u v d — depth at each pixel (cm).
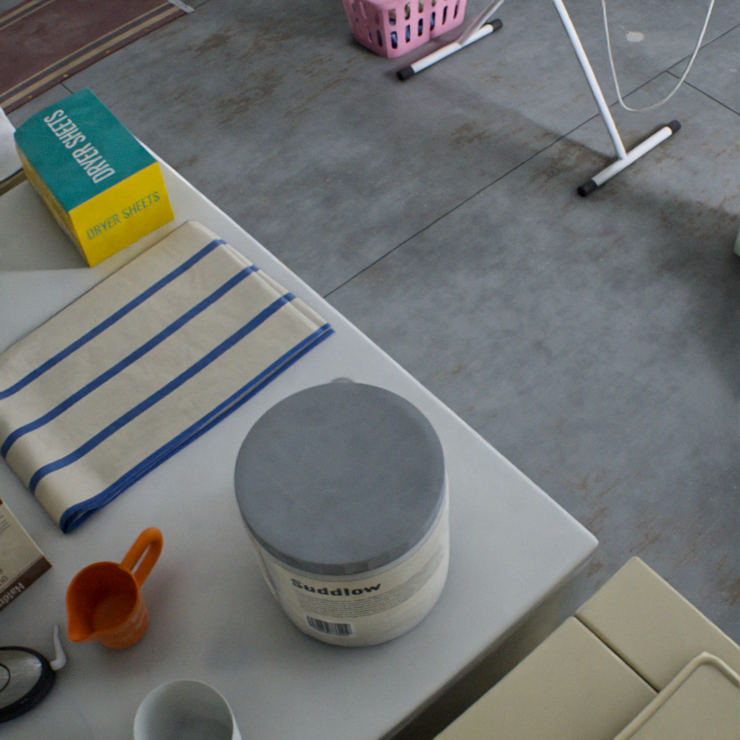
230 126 242.7
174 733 62.2
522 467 178.7
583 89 242.9
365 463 58.7
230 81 254.7
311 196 224.6
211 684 64.7
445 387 190.4
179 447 76.3
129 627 64.1
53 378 80.8
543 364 192.0
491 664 69.8
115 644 65.4
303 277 209.8
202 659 65.9
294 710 63.3
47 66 268.8
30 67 269.7
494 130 234.6
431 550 59.3
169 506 73.4
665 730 58.4
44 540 72.2
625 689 62.4
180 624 67.6
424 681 64.0
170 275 86.7
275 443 60.0
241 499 57.8
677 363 189.9
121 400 78.9
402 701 63.2
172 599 68.8
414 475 58.0
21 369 81.4
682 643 63.9
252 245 88.9
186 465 75.4
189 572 70.0
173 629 67.3
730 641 63.6
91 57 268.7
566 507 173.1
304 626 64.6
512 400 187.5
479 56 253.8
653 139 226.3
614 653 64.2
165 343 82.1
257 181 229.2
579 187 217.7
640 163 224.9
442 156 229.9
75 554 71.3
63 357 82.0
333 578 56.6
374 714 62.8
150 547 68.6
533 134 232.9
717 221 212.3
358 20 251.6
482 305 201.8
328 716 62.9
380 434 59.9
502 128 234.9
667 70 246.9
